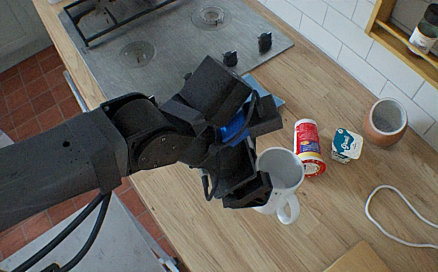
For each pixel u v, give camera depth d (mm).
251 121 390
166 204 646
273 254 589
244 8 968
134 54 866
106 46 889
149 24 935
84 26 942
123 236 609
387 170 676
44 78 2053
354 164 687
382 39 609
